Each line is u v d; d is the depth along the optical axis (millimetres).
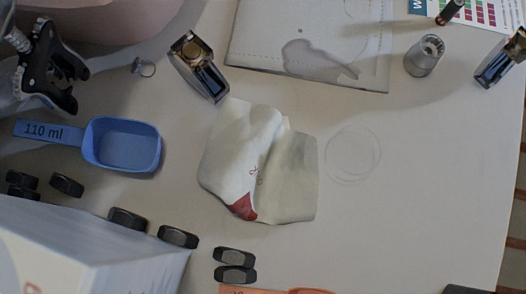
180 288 390
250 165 372
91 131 386
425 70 408
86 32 385
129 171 371
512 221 1281
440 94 427
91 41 414
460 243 401
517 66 435
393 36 437
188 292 389
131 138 411
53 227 196
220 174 371
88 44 429
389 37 429
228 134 389
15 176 372
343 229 402
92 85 421
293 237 400
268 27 423
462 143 418
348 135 417
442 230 403
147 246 277
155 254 247
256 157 375
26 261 130
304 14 425
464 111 424
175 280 349
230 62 421
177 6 418
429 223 404
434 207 407
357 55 424
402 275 395
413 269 396
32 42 309
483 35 441
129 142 411
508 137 421
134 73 414
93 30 376
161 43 430
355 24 431
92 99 419
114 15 342
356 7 434
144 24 386
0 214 166
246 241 398
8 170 374
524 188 1301
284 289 391
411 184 410
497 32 442
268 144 384
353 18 432
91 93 420
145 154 409
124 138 411
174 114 418
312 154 369
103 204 401
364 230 402
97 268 135
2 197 227
